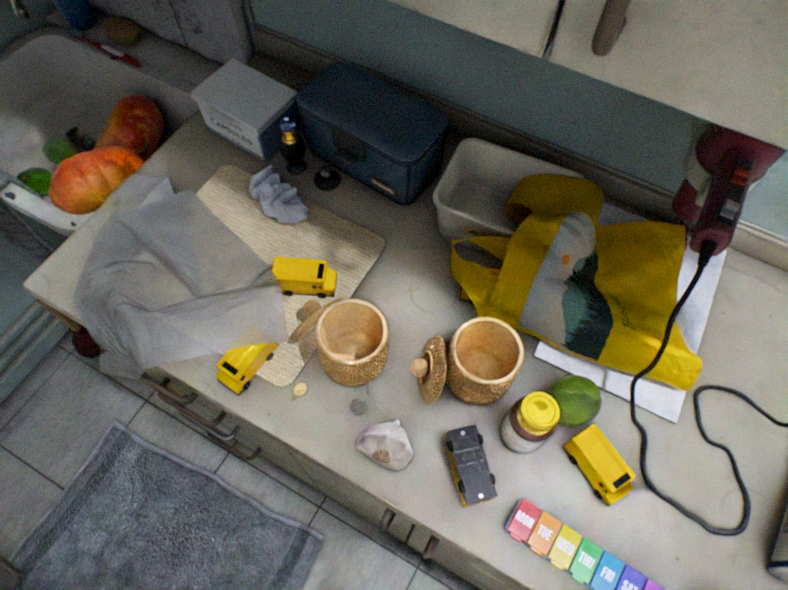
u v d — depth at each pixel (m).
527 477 0.683
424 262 0.826
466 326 0.663
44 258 1.188
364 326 0.734
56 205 0.983
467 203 0.873
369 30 0.882
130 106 1.086
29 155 1.224
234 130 0.887
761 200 0.771
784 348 0.770
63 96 1.262
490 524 0.657
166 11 1.092
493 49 0.794
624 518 0.662
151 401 1.614
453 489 0.675
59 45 1.183
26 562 1.405
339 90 0.831
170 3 1.069
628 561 0.641
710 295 0.799
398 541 1.450
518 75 0.808
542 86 0.802
